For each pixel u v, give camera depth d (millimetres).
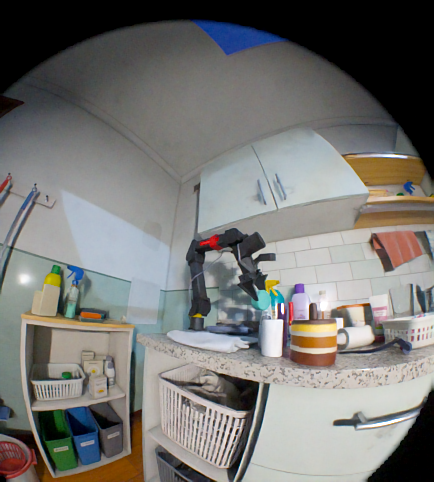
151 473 293
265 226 619
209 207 753
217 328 608
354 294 406
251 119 723
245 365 200
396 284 241
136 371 941
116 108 639
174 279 1242
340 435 68
